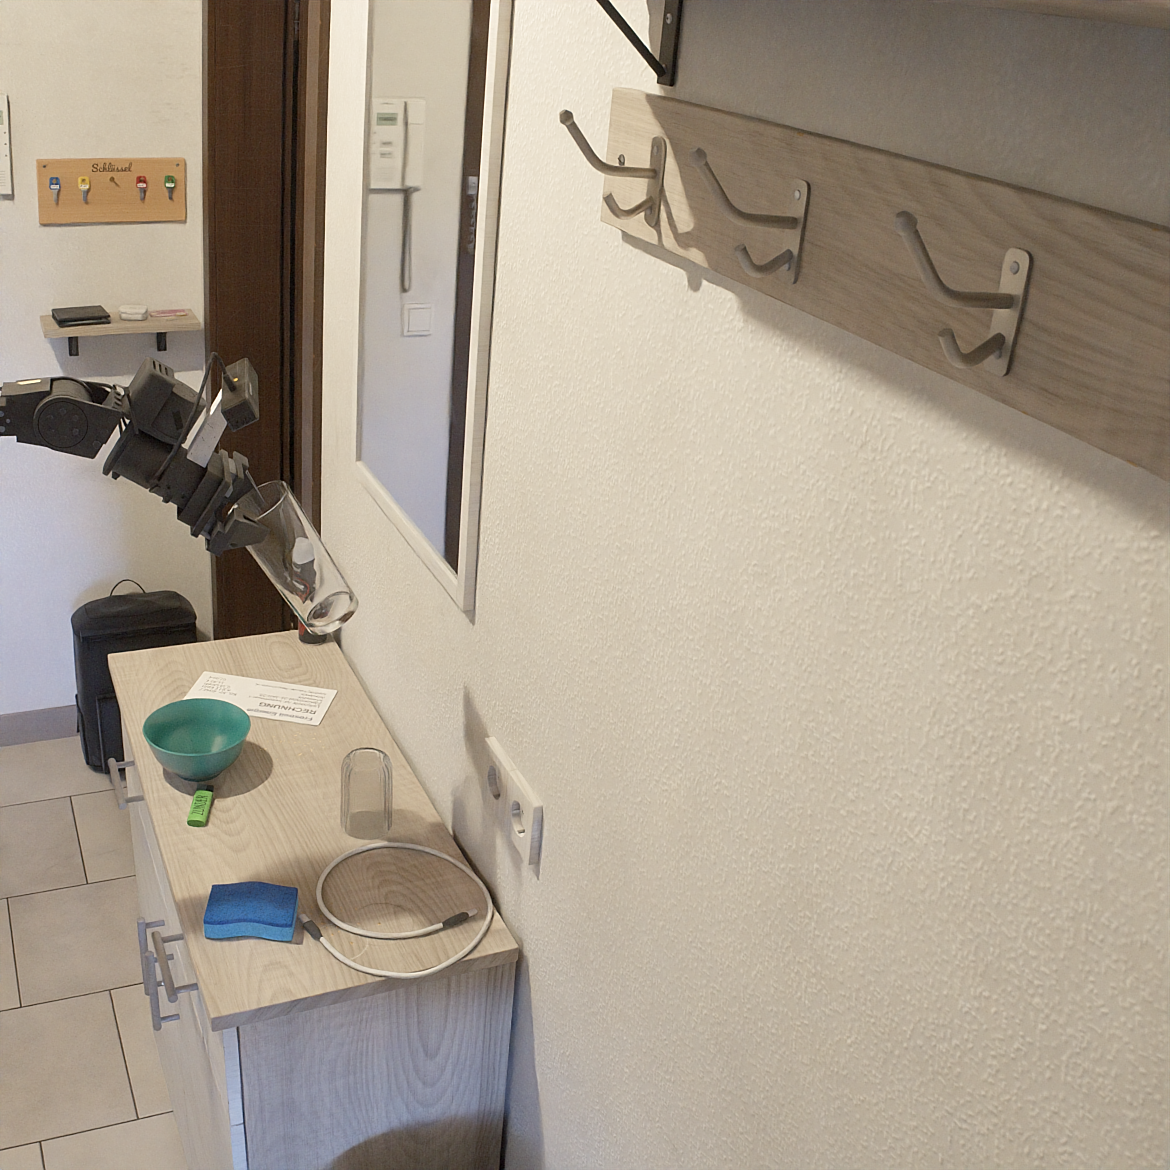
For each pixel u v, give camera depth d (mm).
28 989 2428
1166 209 587
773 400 902
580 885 1303
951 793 774
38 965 2491
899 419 782
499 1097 1557
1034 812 711
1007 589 714
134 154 2735
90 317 2733
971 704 750
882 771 834
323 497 2077
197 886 1492
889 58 749
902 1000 837
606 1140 1316
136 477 1295
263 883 1467
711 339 967
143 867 1968
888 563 807
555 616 1286
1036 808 709
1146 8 329
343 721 1849
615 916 1234
